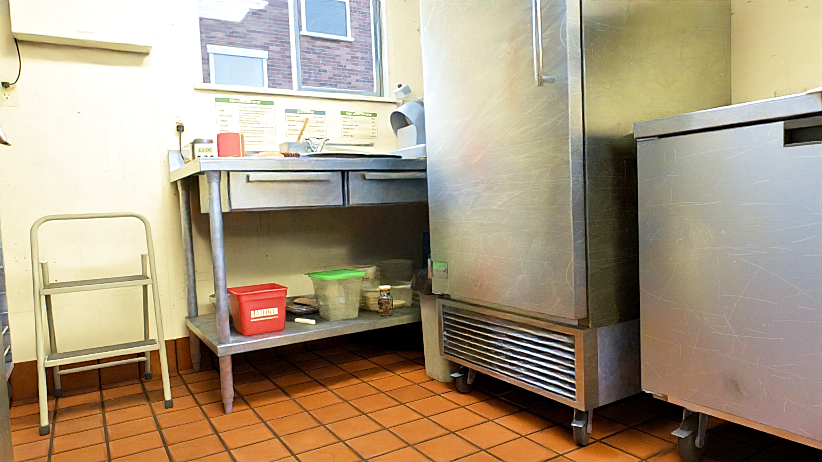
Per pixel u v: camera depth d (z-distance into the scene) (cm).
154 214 241.2
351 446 162.2
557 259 148.7
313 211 280.2
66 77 222.5
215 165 183.6
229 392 191.3
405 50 305.9
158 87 240.3
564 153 144.0
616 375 154.2
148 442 171.2
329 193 207.9
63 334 224.7
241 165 188.1
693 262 130.9
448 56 184.7
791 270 112.8
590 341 148.0
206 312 254.1
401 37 304.3
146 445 169.0
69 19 213.2
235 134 206.1
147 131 238.7
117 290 234.5
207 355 254.0
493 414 181.8
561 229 146.7
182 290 248.3
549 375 160.2
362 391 209.8
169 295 245.4
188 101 247.1
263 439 169.8
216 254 187.7
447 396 200.5
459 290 188.7
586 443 154.7
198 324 226.9
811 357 110.8
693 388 133.1
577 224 144.5
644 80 156.7
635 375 158.7
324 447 162.2
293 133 273.2
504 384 210.9
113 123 231.8
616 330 153.6
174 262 246.1
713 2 173.7
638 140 141.4
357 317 227.3
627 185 154.2
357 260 294.2
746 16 179.2
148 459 159.2
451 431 170.0
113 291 233.7
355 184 213.5
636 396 192.8
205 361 253.6
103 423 189.0
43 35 209.5
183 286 248.4
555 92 145.2
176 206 245.8
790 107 110.3
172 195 244.8
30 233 198.8
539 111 150.6
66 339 225.3
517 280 163.1
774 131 113.8
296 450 161.0
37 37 211.0
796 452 146.7
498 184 167.4
